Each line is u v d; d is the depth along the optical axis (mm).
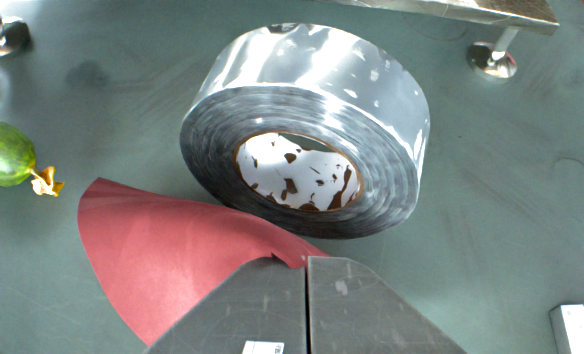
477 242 426
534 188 473
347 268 131
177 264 138
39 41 369
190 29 426
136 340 306
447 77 500
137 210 155
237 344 94
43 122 342
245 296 111
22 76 351
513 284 420
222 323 100
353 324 106
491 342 390
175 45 414
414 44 507
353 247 387
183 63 408
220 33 435
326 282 122
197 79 406
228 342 94
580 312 409
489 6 432
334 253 380
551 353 403
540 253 442
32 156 305
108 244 148
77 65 373
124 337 304
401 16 521
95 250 149
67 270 307
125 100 375
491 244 429
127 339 304
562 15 628
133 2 419
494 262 423
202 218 146
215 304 106
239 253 133
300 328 102
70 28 385
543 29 460
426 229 415
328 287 120
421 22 527
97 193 189
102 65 381
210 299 108
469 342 384
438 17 540
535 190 472
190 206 162
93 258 148
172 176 362
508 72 519
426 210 423
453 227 424
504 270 422
